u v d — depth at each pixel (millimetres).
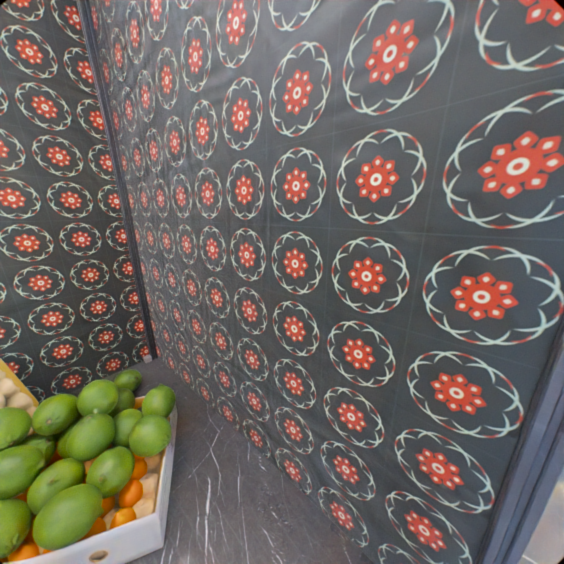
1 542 298
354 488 335
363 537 345
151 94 456
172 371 742
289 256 318
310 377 343
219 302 461
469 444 224
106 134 606
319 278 294
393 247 228
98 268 651
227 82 321
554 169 154
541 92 151
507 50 157
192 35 345
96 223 629
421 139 195
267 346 393
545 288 168
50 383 623
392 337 249
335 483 359
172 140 444
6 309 541
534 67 151
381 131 213
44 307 585
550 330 172
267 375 411
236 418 526
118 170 626
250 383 454
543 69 149
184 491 426
